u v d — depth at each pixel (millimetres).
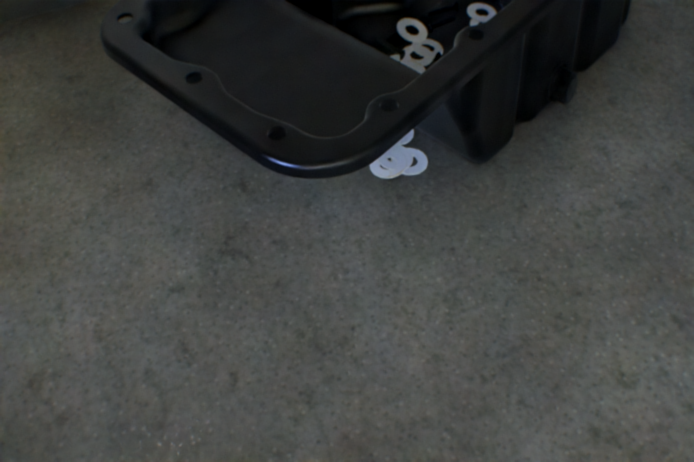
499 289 437
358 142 373
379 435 375
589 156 515
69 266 449
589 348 409
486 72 461
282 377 397
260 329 418
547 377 397
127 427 377
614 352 407
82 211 480
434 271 446
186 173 504
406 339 414
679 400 387
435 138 513
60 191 492
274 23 479
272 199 487
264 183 497
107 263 450
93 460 365
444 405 386
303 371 400
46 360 404
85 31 621
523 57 502
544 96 532
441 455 368
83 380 396
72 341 412
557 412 383
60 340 413
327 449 370
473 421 380
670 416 381
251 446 371
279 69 447
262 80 440
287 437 374
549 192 491
